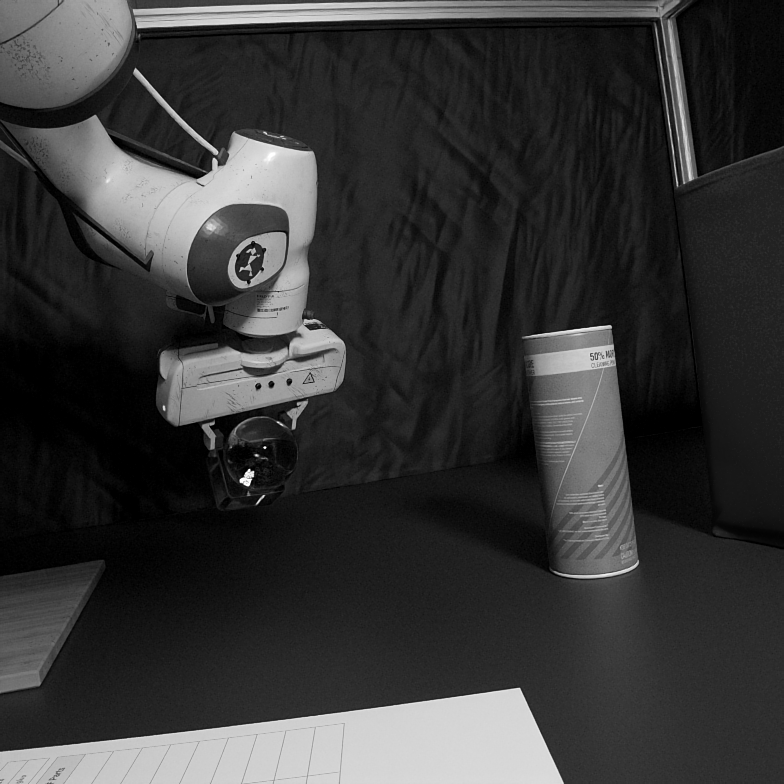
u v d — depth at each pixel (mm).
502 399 1217
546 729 338
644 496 802
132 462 1092
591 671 393
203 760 349
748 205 526
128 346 1089
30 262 1058
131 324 1090
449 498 944
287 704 402
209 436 788
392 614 529
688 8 1225
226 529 930
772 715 320
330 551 744
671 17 1250
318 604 575
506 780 300
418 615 520
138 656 506
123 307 1087
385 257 1175
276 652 483
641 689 364
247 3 3207
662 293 1286
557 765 307
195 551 823
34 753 374
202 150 1112
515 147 1225
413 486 1074
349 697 401
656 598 488
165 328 1103
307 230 690
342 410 1161
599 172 1257
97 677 475
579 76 1247
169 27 1066
